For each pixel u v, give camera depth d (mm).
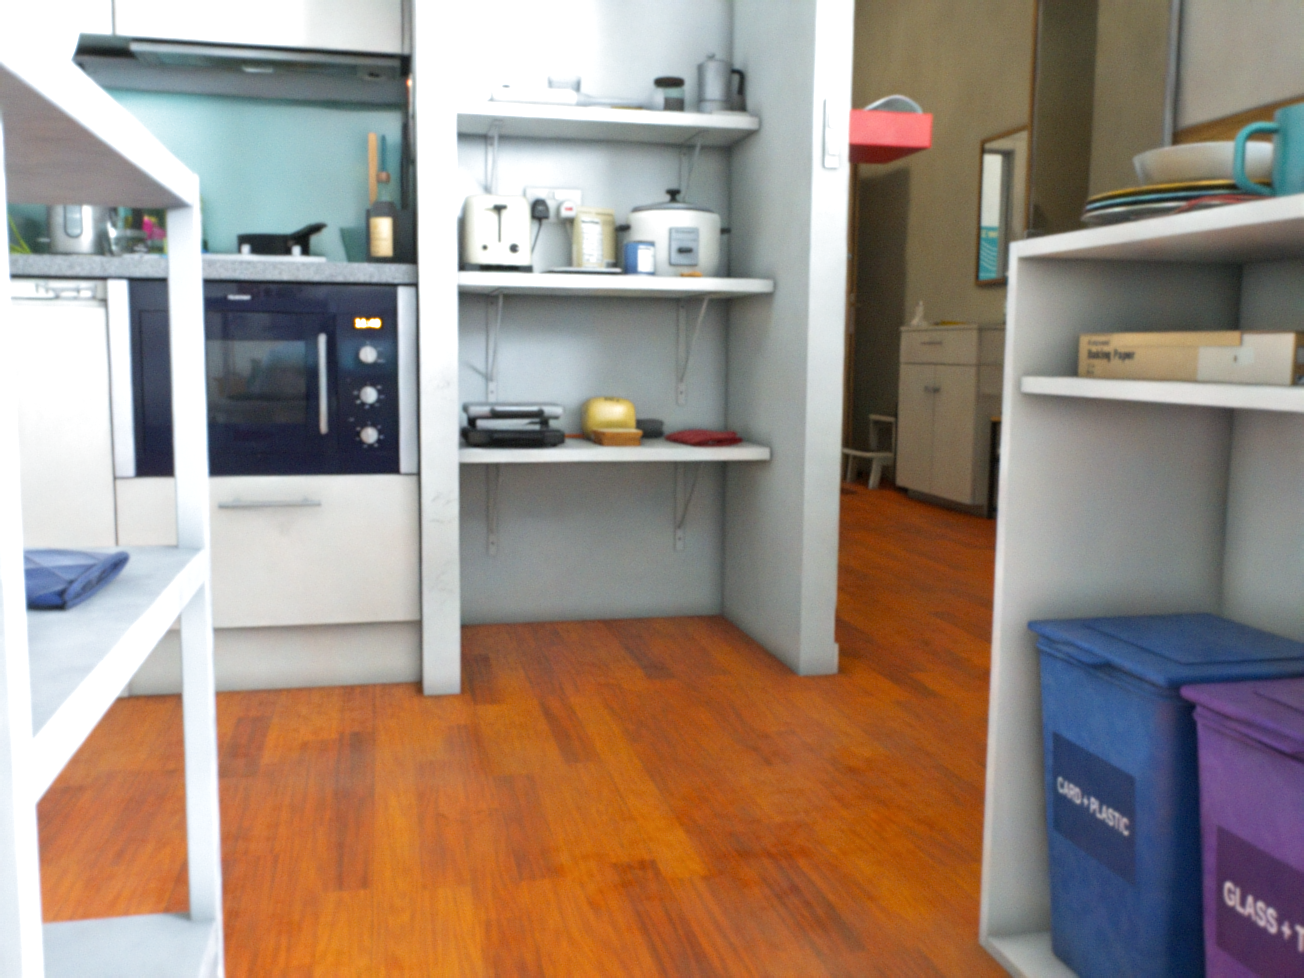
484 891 1610
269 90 2859
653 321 3184
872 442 6731
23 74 542
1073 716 1334
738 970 1412
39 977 540
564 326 3132
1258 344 1120
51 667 668
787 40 2719
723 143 3120
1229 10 3328
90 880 1630
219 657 2518
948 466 5516
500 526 3154
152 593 869
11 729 509
